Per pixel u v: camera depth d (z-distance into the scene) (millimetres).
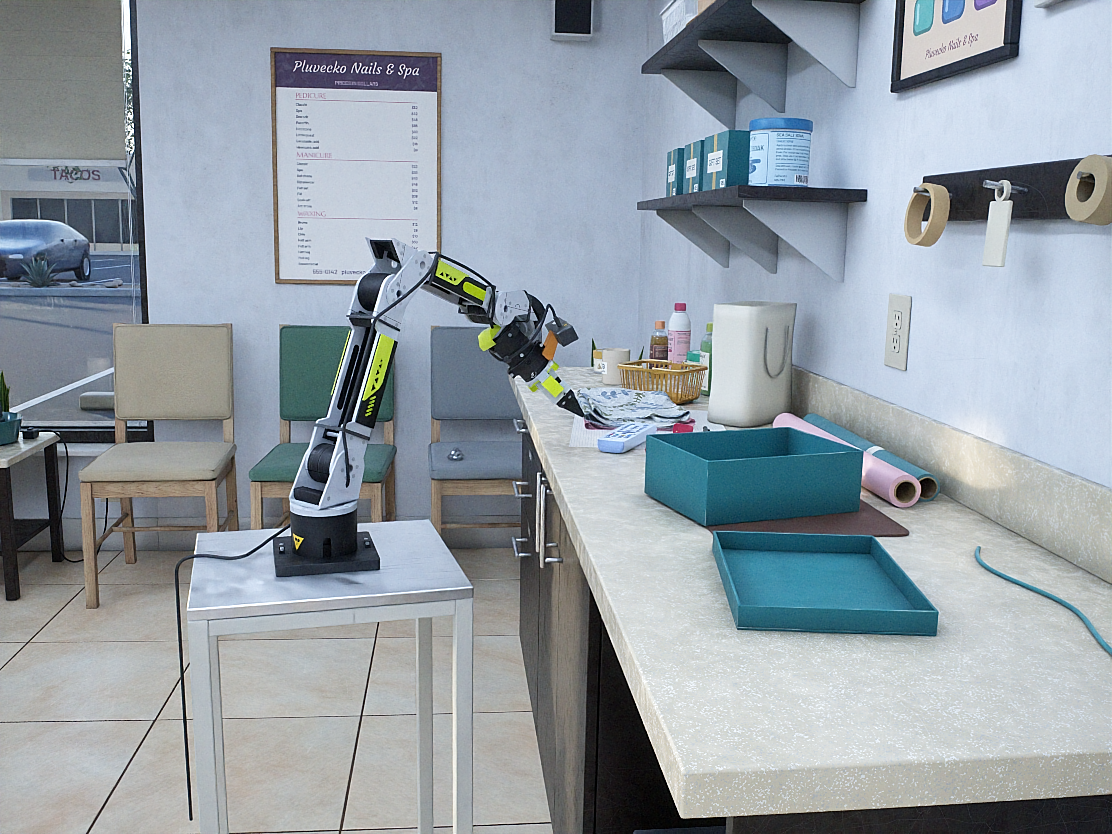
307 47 3749
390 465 3801
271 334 3920
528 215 3946
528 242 3965
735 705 803
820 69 2043
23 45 3695
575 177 3940
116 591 3549
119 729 2567
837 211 1898
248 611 1270
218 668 1585
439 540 1556
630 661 908
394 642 3172
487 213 3928
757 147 1900
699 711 792
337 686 2853
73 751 2449
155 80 3711
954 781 727
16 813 2175
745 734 756
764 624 958
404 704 2755
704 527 1301
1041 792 737
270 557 1455
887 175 1729
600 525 1300
